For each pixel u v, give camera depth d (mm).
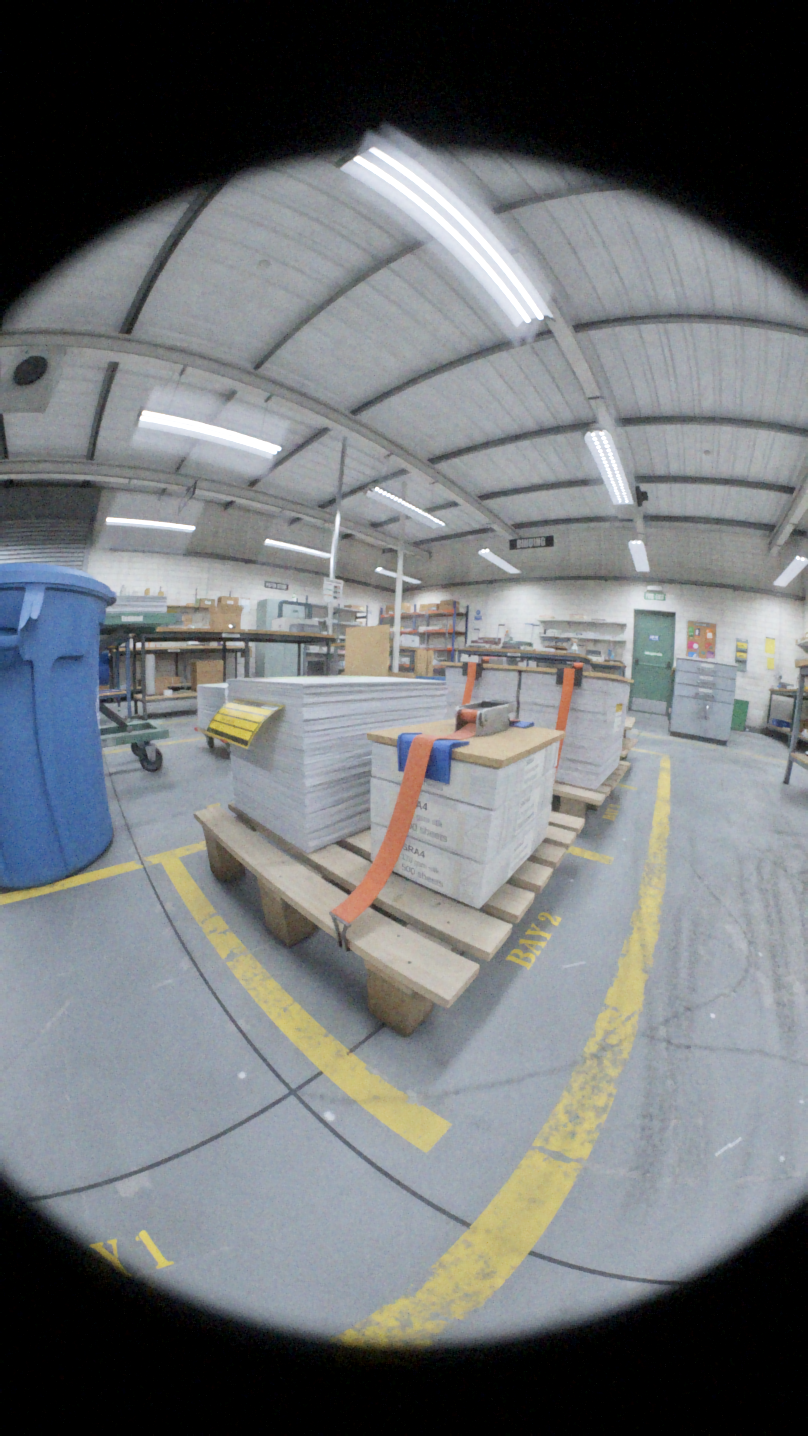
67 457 2415
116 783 1247
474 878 502
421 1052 380
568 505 5389
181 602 5465
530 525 6482
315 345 2013
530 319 1075
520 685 1269
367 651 2680
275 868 584
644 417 2492
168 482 3767
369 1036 402
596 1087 294
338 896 525
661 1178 134
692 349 1220
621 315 1190
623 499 3160
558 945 593
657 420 2410
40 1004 262
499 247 548
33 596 418
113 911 541
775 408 1284
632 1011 409
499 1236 119
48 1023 241
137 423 1667
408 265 1067
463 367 2378
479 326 1753
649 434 2773
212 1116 232
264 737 683
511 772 496
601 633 6547
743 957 450
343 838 720
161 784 1304
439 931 463
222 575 5967
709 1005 373
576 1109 268
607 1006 432
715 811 1236
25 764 481
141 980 405
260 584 6661
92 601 606
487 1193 175
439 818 521
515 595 7604
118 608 1162
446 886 533
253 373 2147
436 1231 132
